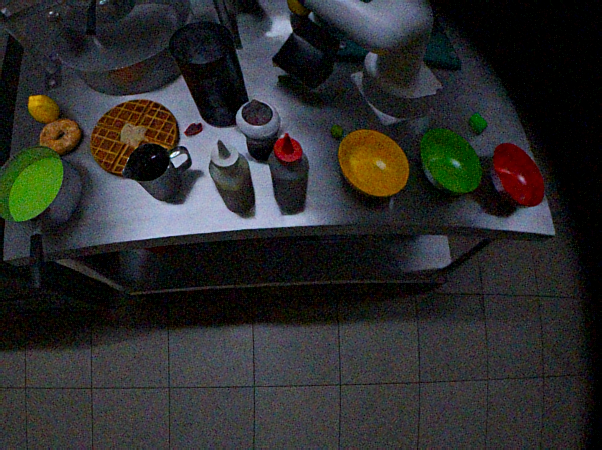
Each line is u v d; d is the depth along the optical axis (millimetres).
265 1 641
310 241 1120
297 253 1172
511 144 415
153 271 1342
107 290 1619
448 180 520
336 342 1303
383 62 461
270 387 1387
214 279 1269
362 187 585
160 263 1334
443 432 1138
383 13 319
